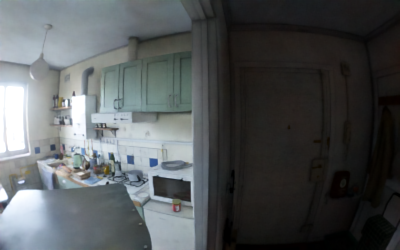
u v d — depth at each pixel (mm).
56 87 2316
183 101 1368
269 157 1491
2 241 109
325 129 1315
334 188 1202
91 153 2135
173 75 1371
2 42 760
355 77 1165
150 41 1770
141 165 1878
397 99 698
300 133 1395
